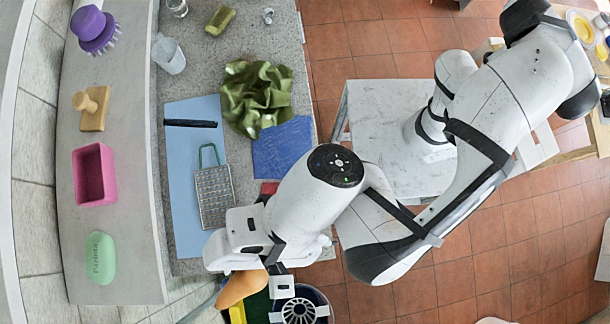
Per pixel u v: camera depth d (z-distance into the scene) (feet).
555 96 1.165
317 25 6.723
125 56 1.792
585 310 5.763
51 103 1.698
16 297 0.613
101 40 1.704
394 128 3.599
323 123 6.403
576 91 1.306
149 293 1.592
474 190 1.280
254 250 1.610
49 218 1.580
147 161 1.701
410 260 1.437
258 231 1.605
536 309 5.819
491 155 1.251
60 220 1.644
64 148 1.709
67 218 1.647
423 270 5.992
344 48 6.641
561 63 1.115
